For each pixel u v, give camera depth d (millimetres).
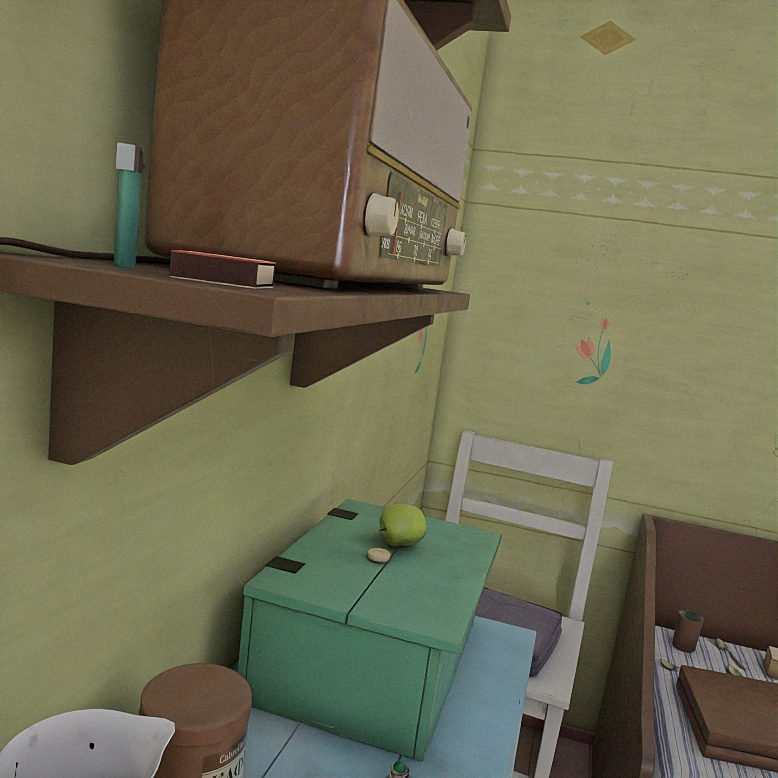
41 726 455
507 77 1771
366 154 467
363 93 453
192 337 457
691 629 1625
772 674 1569
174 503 690
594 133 1731
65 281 393
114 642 629
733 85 1629
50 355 491
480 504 1827
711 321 1716
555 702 1389
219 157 485
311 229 473
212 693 622
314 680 772
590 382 1819
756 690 1407
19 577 499
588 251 1775
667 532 1767
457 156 729
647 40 1667
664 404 1775
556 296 1813
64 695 571
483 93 1793
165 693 613
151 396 473
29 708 532
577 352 1818
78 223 495
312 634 765
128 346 472
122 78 511
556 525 1763
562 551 1903
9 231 437
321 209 469
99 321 476
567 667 1509
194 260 398
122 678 652
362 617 741
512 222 1819
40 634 531
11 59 415
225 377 454
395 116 507
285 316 371
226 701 614
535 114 1765
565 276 1800
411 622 744
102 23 481
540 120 1763
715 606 1758
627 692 1490
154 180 502
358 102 453
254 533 892
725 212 1673
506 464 1813
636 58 1680
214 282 399
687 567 1764
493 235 1837
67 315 483
